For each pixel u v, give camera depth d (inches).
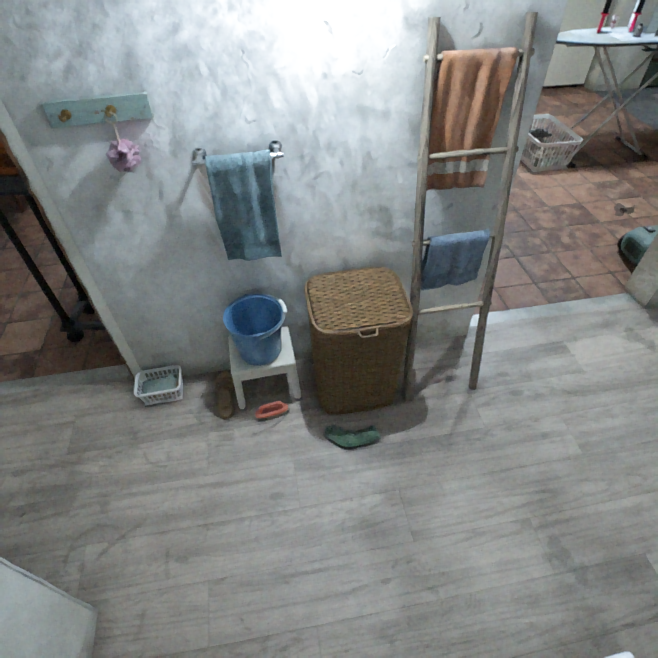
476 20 49.30
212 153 55.10
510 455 72.41
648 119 163.34
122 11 43.28
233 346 75.57
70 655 50.06
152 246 63.17
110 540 64.32
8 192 66.17
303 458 72.78
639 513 65.47
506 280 102.05
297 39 47.76
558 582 59.48
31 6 41.67
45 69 45.57
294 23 46.63
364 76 51.67
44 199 55.46
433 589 59.31
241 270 69.08
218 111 51.67
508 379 82.89
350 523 65.51
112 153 50.15
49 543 64.09
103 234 60.48
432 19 47.59
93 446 74.85
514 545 62.89
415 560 61.85
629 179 133.08
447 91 52.66
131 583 60.38
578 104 173.90
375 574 60.73
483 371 84.28
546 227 116.30
